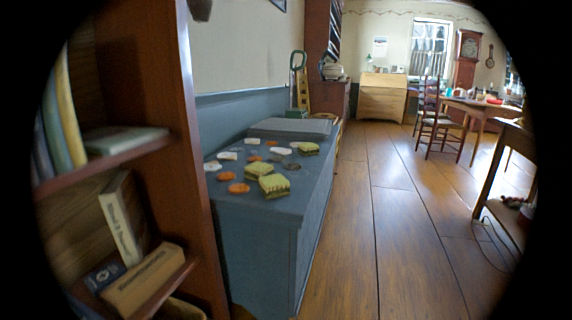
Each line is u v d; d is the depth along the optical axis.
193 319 0.681
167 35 0.383
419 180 2.042
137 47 0.412
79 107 0.443
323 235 1.322
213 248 0.574
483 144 3.344
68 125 0.253
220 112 1.024
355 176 2.124
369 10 4.397
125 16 0.393
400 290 0.948
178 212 0.557
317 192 0.877
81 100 0.445
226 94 1.042
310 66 2.362
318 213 1.015
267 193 0.579
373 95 4.579
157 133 0.409
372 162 2.485
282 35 1.667
